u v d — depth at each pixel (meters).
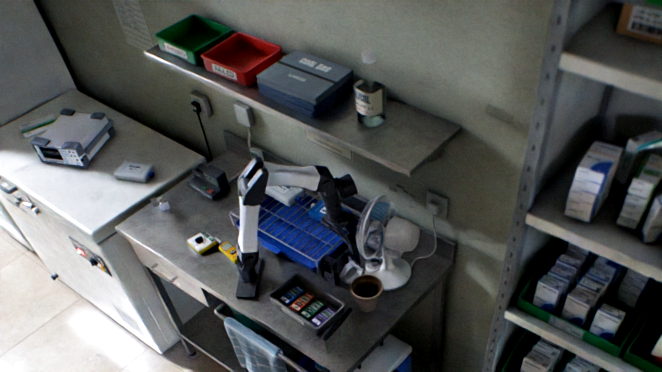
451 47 1.612
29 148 2.765
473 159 1.822
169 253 2.298
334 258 2.238
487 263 2.095
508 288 1.566
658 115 1.374
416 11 1.606
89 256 2.635
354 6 1.724
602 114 1.437
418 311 2.584
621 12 1.057
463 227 2.050
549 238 1.664
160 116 2.886
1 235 3.746
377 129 1.773
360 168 2.190
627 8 1.047
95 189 2.565
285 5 1.891
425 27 1.621
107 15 2.586
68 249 2.817
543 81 1.119
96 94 3.167
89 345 3.197
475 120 1.721
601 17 1.121
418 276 2.162
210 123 2.641
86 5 2.641
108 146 2.742
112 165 2.657
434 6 1.562
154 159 2.667
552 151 1.322
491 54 1.551
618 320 1.466
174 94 2.670
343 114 1.826
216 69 1.973
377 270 2.144
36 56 2.907
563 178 1.415
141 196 2.523
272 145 2.450
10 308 3.383
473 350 2.517
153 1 2.312
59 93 3.072
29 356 3.175
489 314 2.282
